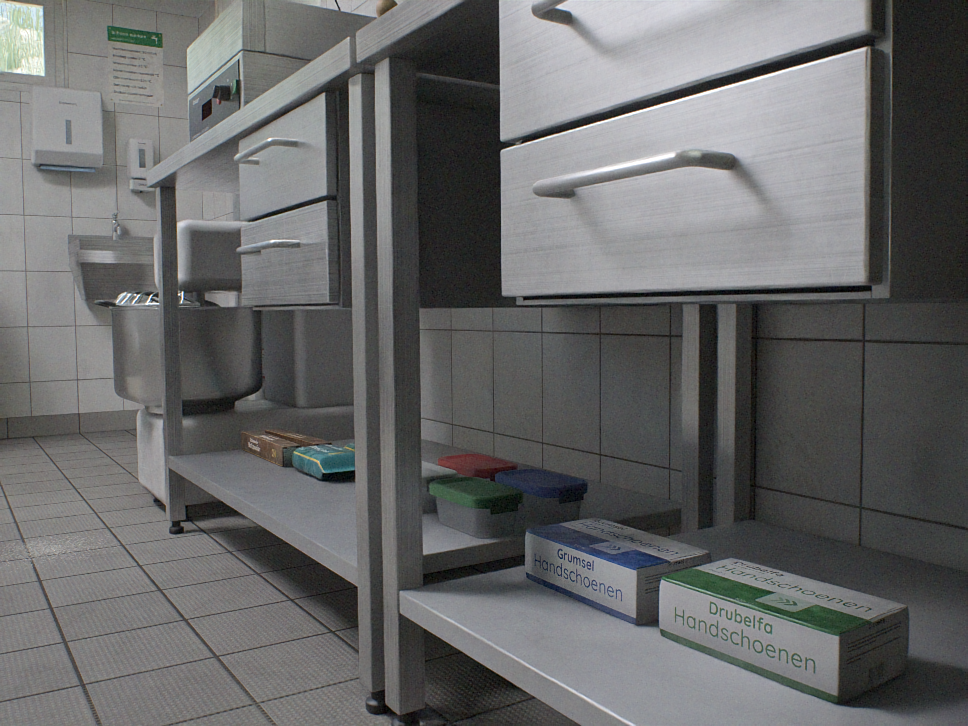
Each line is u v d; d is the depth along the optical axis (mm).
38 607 1618
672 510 1517
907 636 818
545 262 788
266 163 1411
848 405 1304
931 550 1201
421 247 1291
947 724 716
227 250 2315
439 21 926
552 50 766
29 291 3875
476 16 911
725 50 602
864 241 519
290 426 2421
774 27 566
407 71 1065
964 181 569
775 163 571
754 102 583
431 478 1486
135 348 2250
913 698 766
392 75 1054
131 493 2655
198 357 2254
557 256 773
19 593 1700
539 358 1963
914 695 772
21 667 1339
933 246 552
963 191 569
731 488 1425
